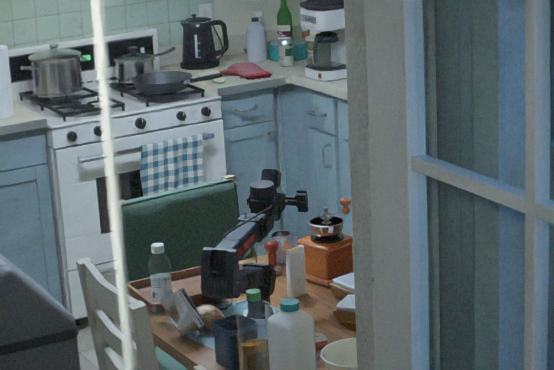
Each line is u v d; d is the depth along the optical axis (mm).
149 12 5921
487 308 2073
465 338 2165
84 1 5745
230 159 5611
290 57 5807
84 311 5324
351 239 3636
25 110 5245
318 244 3602
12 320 3629
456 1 2017
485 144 2000
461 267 2139
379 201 2070
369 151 2129
